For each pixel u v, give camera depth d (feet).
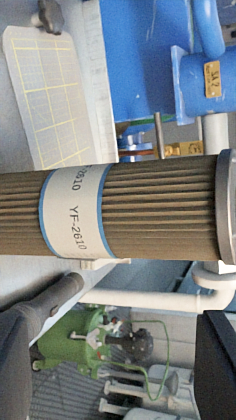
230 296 2.172
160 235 0.832
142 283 10.753
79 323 5.517
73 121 1.838
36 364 5.920
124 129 3.183
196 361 0.369
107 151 2.122
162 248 0.856
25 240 1.007
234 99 1.815
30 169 1.532
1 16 1.394
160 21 2.072
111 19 2.180
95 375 5.457
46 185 0.961
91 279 1.993
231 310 11.187
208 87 1.807
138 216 0.847
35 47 1.565
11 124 1.431
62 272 1.734
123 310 9.441
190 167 0.830
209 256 0.842
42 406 6.224
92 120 2.049
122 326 9.358
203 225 0.786
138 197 0.842
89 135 1.989
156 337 9.676
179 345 9.265
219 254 0.817
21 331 0.342
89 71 2.031
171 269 13.565
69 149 1.797
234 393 0.255
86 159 1.951
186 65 1.857
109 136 2.093
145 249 0.873
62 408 6.775
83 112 1.934
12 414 0.308
